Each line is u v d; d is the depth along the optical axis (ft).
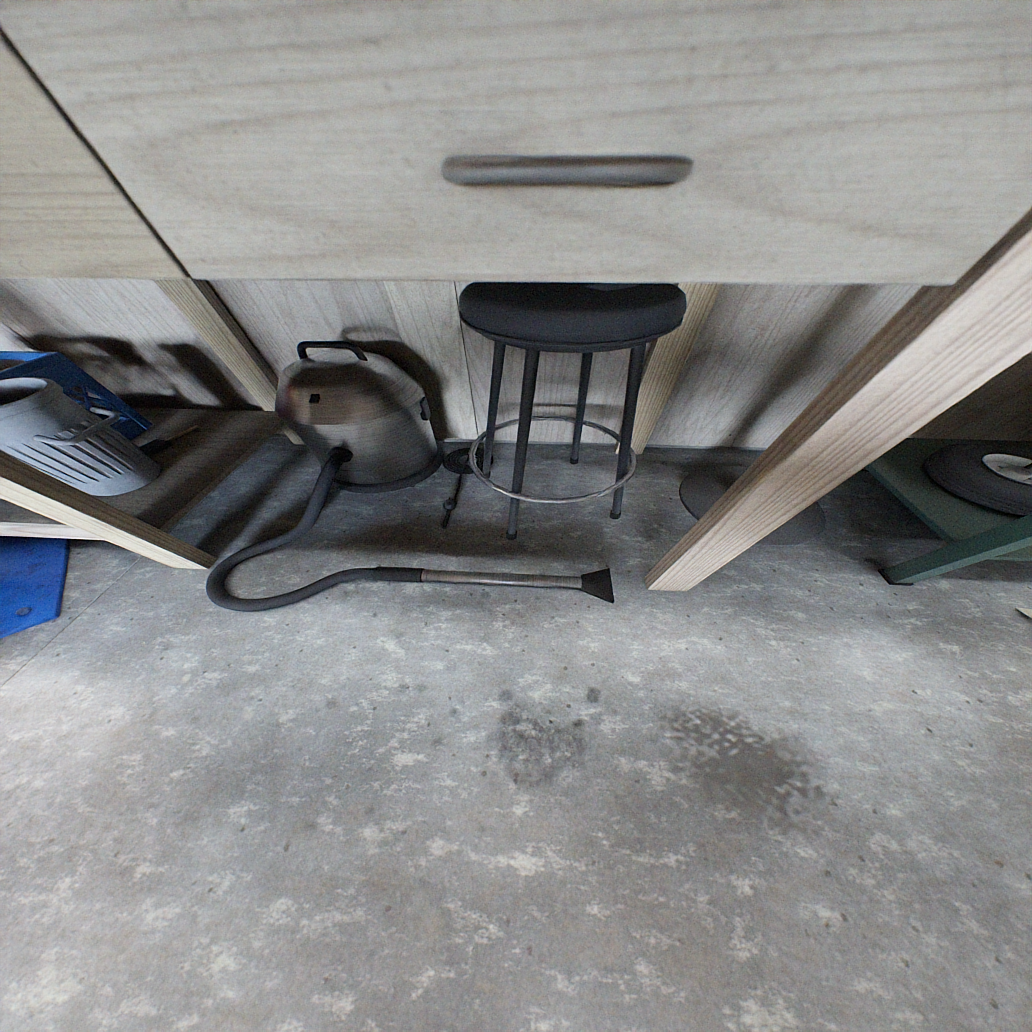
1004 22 0.448
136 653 2.226
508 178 0.522
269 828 1.622
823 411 1.068
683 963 1.338
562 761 1.804
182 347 3.085
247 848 1.573
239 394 3.539
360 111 0.547
